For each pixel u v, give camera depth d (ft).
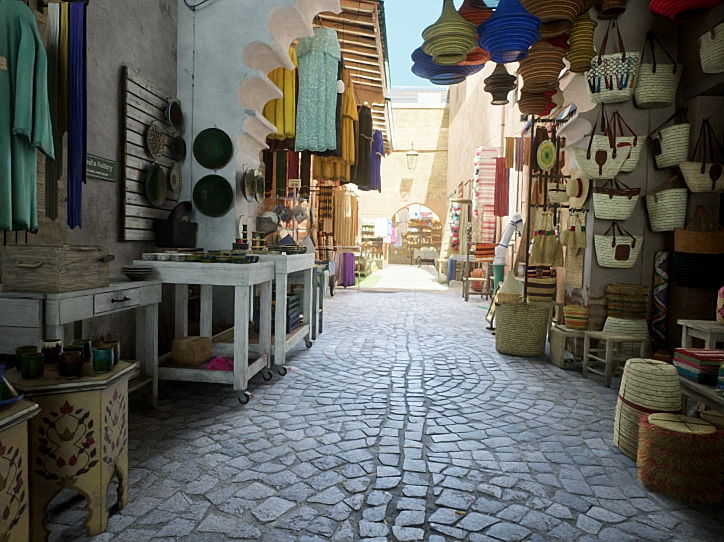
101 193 11.136
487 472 6.924
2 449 3.953
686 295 12.465
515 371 12.771
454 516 5.759
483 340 16.888
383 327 19.072
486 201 33.981
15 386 4.787
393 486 6.447
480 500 6.129
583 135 13.668
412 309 24.727
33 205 7.442
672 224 12.404
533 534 5.409
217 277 9.340
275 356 11.542
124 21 11.746
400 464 7.145
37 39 7.239
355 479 6.606
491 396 10.513
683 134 12.191
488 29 10.264
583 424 8.946
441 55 11.684
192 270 9.381
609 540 5.327
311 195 35.818
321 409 9.384
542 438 8.229
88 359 5.772
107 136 11.283
